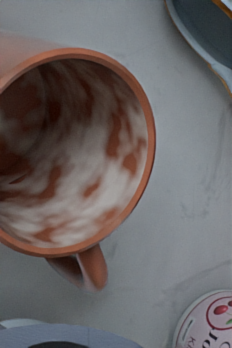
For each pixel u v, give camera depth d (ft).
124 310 1.711
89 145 1.392
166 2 1.528
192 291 1.778
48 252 1.233
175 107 1.653
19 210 1.361
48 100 1.492
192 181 1.712
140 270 1.706
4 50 1.219
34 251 1.222
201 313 1.738
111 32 1.554
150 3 1.576
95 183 1.350
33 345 0.252
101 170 1.353
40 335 0.262
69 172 1.405
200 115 1.684
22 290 1.596
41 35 1.495
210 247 1.772
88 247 1.263
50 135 1.482
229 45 1.617
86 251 1.303
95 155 1.374
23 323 1.513
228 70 1.572
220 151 1.726
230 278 1.815
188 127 1.678
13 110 1.478
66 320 1.655
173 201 1.703
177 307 1.770
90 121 1.391
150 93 1.621
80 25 1.523
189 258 1.754
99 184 1.342
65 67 1.375
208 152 1.713
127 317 1.719
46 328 0.267
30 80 1.480
